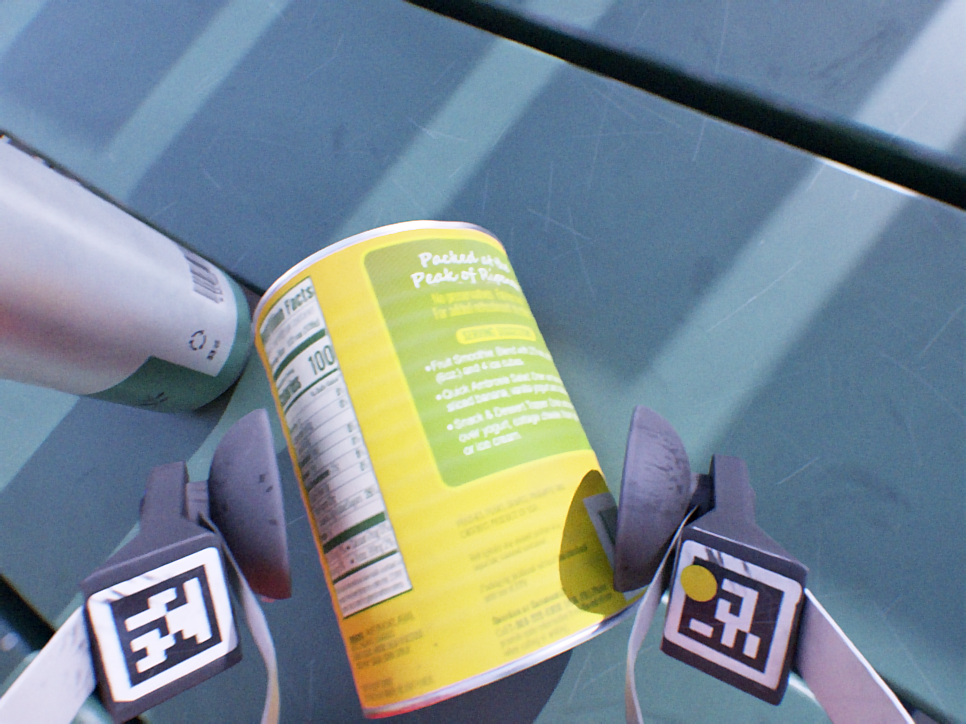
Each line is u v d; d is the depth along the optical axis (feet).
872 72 0.668
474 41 0.801
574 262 0.701
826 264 0.636
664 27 0.740
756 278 0.649
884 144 0.655
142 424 0.792
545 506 0.435
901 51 0.666
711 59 0.716
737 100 0.716
